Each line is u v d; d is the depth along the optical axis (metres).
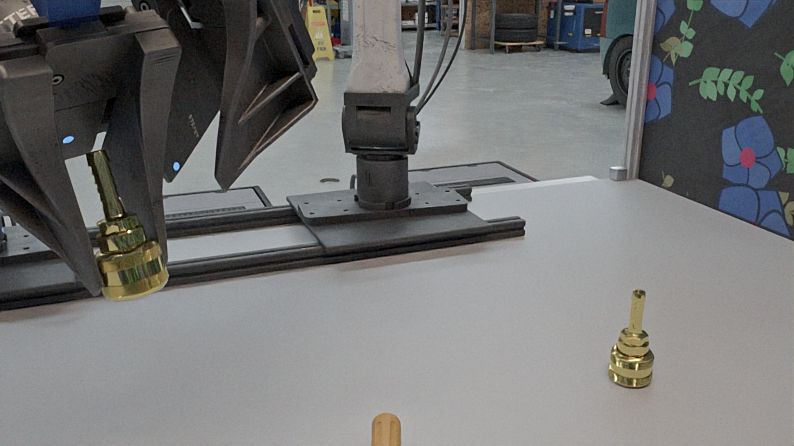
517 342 0.642
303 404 0.553
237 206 3.553
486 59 8.902
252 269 0.779
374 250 0.825
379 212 0.866
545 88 6.846
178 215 3.419
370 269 0.795
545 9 10.138
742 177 0.933
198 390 0.571
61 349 0.632
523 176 4.058
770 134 0.884
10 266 0.738
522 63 8.541
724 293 0.735
